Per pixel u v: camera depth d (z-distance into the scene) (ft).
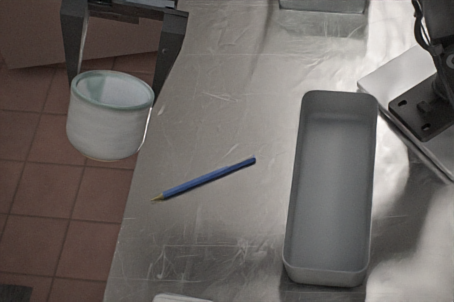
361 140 4.096
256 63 4.395
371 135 4.097
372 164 3.904
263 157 4.071
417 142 4.038
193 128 4.181
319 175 3.995
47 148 7.762
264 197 3.948
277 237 3.829
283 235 3.834
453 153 3.985
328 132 4.130
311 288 3.685
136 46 8.032
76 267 7.080
